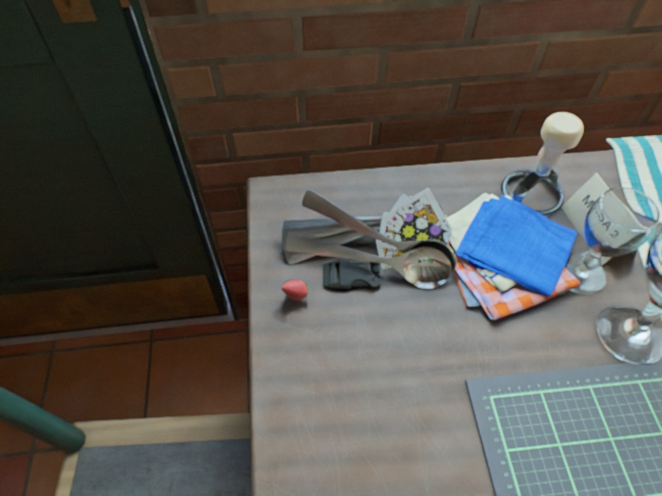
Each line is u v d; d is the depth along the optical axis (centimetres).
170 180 94.7
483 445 47.8
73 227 103.8
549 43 79.1
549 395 50.6
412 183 66.9
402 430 48.9
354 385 51.4
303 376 51.9
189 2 67.1
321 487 46.0
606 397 50.5
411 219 57.8
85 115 80.9
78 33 70.0
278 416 49.6
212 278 122.9
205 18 69.3
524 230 60.4
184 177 98.0
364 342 54.0
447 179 67.3
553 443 48.0
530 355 53.3
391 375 52.0
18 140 84.7
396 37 74.9
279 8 69.3
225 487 72.5
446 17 73.3
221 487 72.5
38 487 115.1
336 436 48.5
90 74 75.2
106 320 132.6
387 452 47.7
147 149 88.0
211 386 128.3
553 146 56.6
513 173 66.5
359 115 86.0
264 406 50.2
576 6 74.5
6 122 81.6
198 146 87.1
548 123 56.3
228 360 132.3
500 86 84.6
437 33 75.2
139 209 100.0
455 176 67.6
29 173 90.7
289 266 59.5
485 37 76.8
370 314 55.9
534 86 85.5
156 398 126.6
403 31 74.3
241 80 77.6
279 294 57.3
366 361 52.8
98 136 84.5
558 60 81.8
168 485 72.6
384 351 53.5
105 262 114.6
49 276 116.2
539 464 46.9
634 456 47.3
